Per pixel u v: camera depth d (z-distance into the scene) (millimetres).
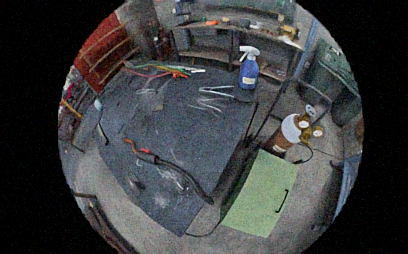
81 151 1318
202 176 371
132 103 567
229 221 472
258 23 1109
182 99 530
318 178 935
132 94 608
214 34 1310
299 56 921
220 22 1292
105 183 1114
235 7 1065
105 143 439
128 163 405
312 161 1062
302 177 1002
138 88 626
